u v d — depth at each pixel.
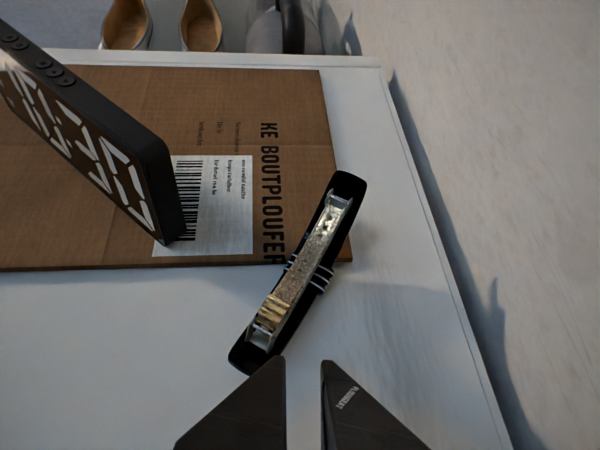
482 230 0.226
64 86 0.196
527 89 0.186
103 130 0.180
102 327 0.196
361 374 0.191
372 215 0.252
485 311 0.225
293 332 0.196
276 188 0.253
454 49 0.255
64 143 0.236
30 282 0.208
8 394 0.175
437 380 0.192
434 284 0.225
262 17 0.548
